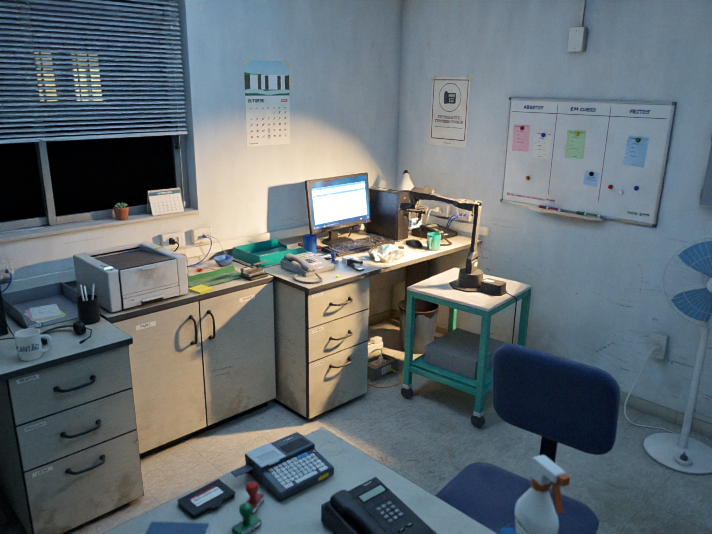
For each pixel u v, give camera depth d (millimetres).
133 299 2556
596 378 1754
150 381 2682
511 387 1961
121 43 2786
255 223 3482
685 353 3048
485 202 3735
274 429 3051
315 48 3501
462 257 3946
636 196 3061
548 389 1875
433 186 4006
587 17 3076
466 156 3771
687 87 2810
